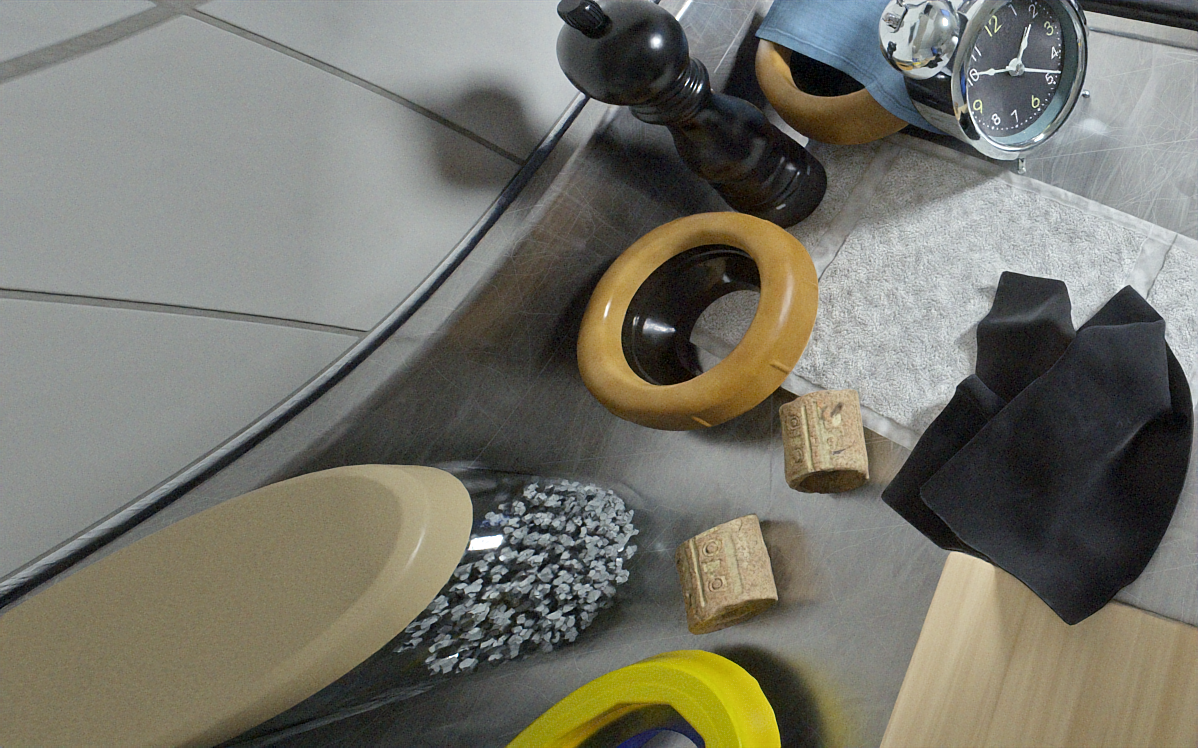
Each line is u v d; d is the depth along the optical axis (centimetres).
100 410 35.4
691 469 44.5
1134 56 53.7
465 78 39.7
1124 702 35.1
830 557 41.6
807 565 41.6
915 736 35.4
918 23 39.2
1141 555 38.9
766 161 45.9
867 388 44.9
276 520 33.2
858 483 42.5
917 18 39.2
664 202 49.5
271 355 37.4
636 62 36.3
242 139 35.1
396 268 39.3
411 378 39.0
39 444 35.0
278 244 36.4
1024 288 46.4
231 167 35.1
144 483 36.7
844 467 40.2
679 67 38.1
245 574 32.5
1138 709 34.9
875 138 49.9
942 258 48.1
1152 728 34.5
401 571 32.0
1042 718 35.2
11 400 34.4
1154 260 46.4
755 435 45.0
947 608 37.6
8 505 35.3
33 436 34.9
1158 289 45.6
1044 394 40.1
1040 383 40.2
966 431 43.0
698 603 37.5
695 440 45.2
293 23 35.4
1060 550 39.8
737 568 38.5
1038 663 36.1
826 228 49.9
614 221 46.4
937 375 44.8
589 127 44.0
